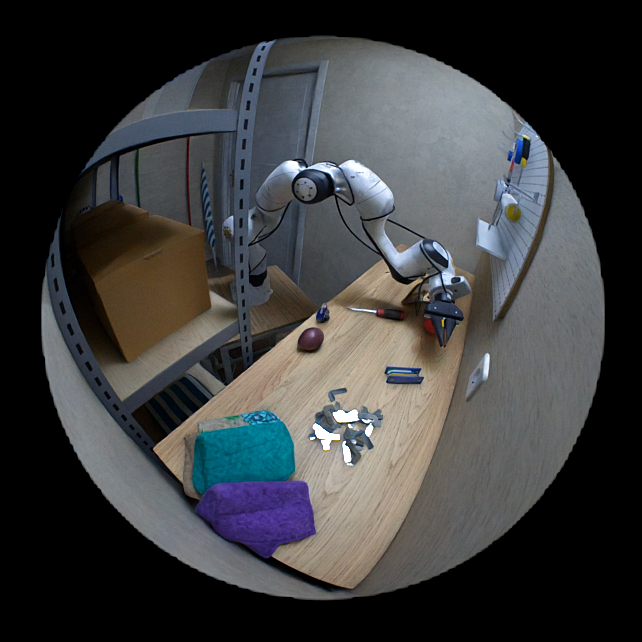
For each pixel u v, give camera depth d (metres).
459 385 0.641
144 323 0.441
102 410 0.283
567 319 0.203
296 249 2.079
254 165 1.984
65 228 1.034
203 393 0.844
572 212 0.204
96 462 0.093
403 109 1.124
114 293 0.353
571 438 0.101
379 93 1.127
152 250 0.402
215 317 0.584
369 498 0.419
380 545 0.336
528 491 0.122
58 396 0.085
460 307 1.032
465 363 0.699
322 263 2.020
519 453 0.189
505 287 0.507
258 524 0.323
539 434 0.170
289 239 2.186
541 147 0.285
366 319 0.870
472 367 0.596
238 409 0.543
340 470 0.464
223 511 0.307
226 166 2.094
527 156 0.431
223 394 0.567
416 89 0.996
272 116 1.643
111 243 0.418
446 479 0.349
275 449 0.418
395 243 1.616
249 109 0.326
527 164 0.487
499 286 0.573
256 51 0.225
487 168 1.060
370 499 0.418
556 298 0.251
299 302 1.126
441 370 0.722
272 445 0.420
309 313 1.075
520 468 0.168
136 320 0.420
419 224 1.465
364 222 0.722
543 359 0.239
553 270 0.283
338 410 0.575
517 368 0.315
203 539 0.186
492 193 1.118
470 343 0.756
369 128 1.301
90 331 0.465
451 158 1.151
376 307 0.935
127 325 0.403
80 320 0.483
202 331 0.541
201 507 0.319
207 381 0.948
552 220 0.311
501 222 0.852
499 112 0.778
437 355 0.773
